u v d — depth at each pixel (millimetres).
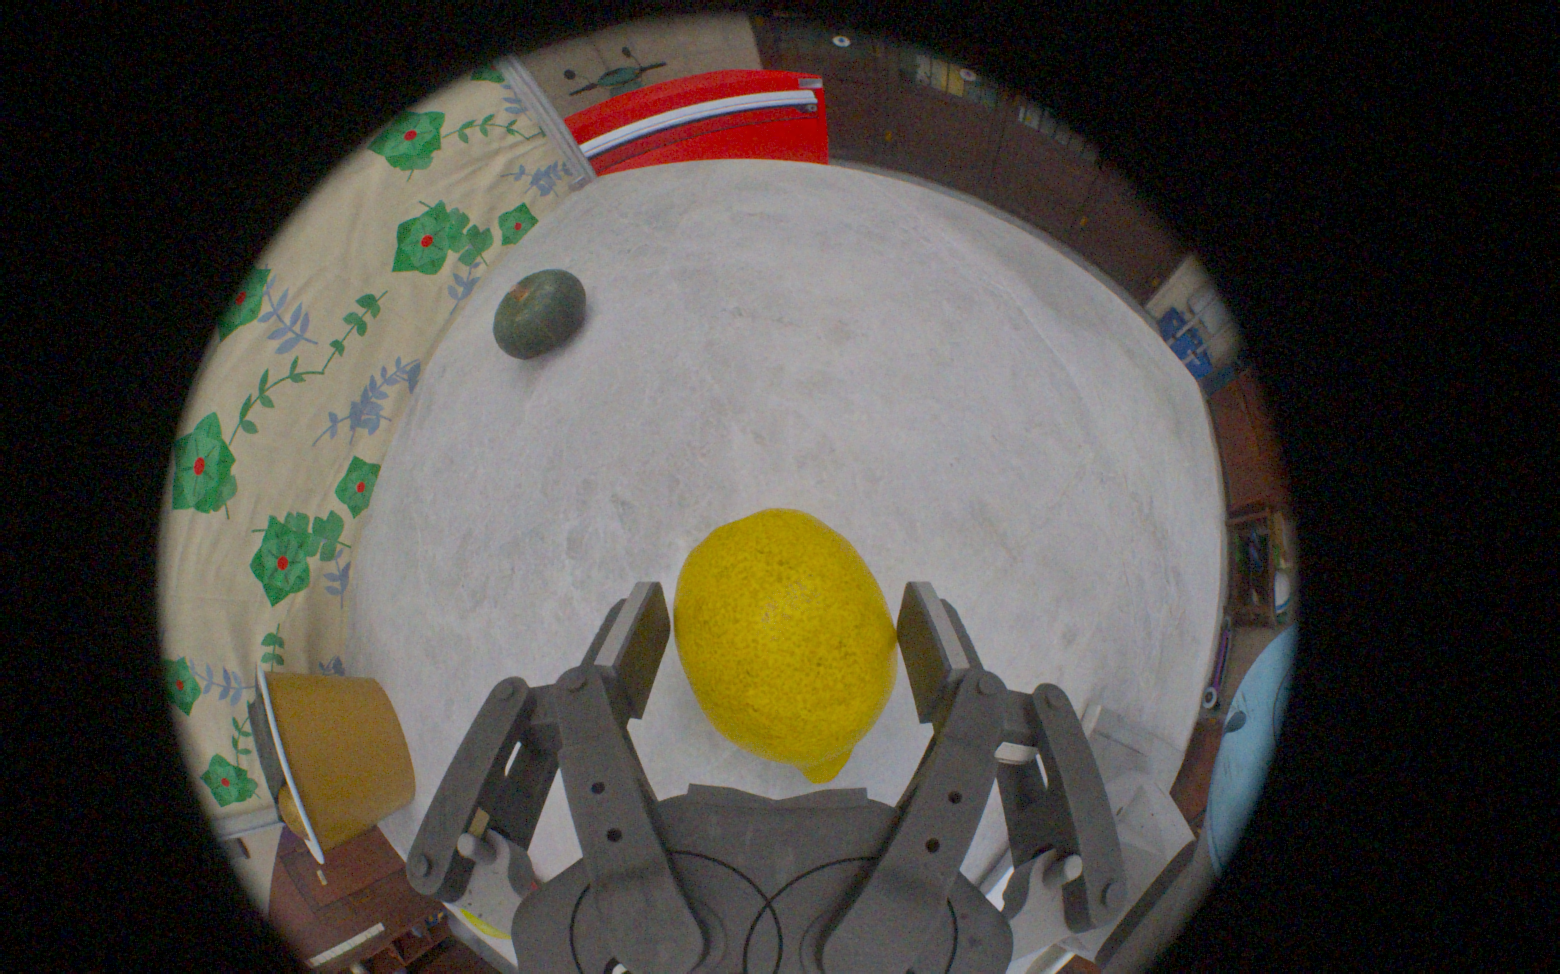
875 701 97
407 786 203
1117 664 122
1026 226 808
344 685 183
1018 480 143
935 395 154
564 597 185
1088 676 127
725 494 171
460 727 200
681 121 288
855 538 159
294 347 79
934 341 154
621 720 85
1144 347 106
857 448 161
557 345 192
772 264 175
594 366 192
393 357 198
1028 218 762
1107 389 125
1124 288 623
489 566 198
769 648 92
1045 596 137
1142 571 119
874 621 97
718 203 188
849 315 164
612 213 211
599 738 59
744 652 94
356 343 146
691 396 178
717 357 177
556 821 182
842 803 51
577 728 66
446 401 225
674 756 169
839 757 114
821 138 375
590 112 263
